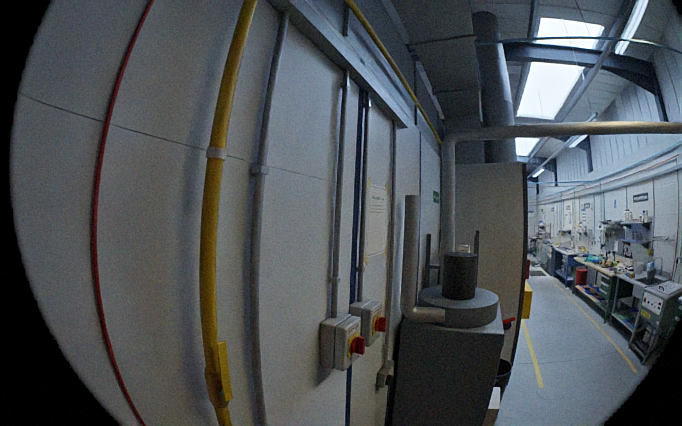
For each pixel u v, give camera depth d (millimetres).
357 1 1002
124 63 265
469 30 1484
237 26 420
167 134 347
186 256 365
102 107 247
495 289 2387
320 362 663
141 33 288
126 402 174
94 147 239
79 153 217
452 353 1119
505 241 2439
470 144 2812
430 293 1466
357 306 838
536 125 1645
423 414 1087
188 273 364
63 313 145
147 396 222
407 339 1230
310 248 677
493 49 3008
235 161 473
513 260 2367
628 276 2539
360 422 879
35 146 145
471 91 2283
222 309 414
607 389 1172
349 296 858
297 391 562
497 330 1086
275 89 543
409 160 1617
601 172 4787
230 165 462
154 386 245
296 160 642
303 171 666
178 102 363
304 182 668
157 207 328
